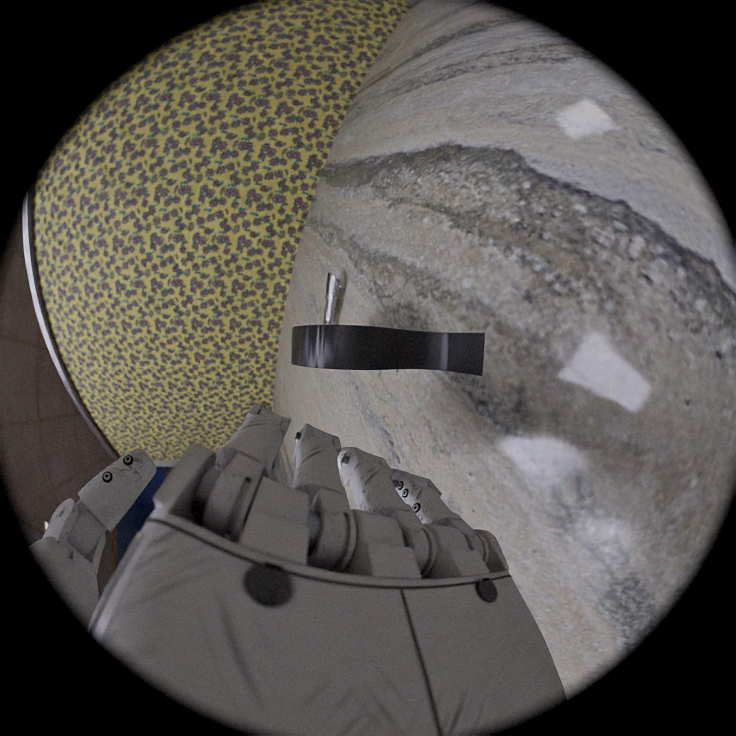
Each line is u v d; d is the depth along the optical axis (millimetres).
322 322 329
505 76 53
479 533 51
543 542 78
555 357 87
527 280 96
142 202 223
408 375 178
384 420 205
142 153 153
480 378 124
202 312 458
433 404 156
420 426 167
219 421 702
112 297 293
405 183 167
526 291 97
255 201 358
